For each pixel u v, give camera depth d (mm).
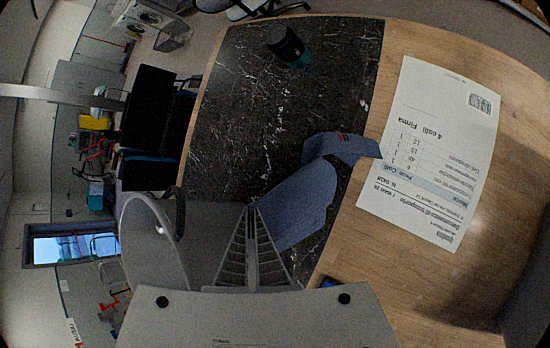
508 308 127
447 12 741
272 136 436
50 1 1127
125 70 3722
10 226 1309
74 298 1369
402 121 300
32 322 599
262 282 124
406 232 293
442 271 248
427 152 277
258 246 148
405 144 298
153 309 68
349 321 70
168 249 434
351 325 68
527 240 143
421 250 275
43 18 1278
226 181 503
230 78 510
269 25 449
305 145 390
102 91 1570
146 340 53
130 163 877
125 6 2168
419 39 268
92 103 1249
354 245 341
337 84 362
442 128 261
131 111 830
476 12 590
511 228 173
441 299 239
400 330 271
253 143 462
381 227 317
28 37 1046
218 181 518
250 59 476
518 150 169
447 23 764
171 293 79
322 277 369
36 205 2239
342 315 73
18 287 759
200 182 557
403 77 293
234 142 492
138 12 2003
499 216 193
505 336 89
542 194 127
